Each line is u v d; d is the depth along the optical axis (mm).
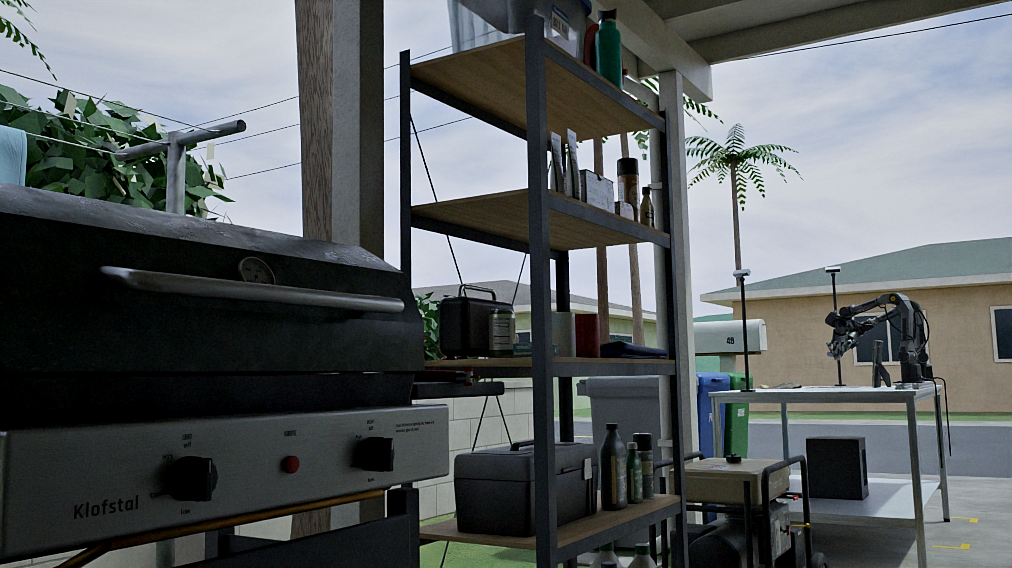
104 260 858
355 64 2010
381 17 2085
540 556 1784
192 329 921
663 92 3985
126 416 857
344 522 1900
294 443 968
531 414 6510
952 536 4423
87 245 850
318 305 1004
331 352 1104
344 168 1998
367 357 1164
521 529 1879
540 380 1822
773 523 2886
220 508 873
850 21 4052
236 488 893
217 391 951
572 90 2278
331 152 4167
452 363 1951
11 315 757
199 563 899
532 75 1903
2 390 751
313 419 997
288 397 1044
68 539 734
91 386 822
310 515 3776
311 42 4297
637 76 4612
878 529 4657
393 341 1214
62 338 796
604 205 2258
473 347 2019
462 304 2013
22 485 704
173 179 2893
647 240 2391
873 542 4307
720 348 5663
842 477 4272
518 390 6372
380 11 2083
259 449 923
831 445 4313
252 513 946
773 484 3063
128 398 857
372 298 1084
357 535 1107
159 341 885
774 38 4239
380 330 1192
